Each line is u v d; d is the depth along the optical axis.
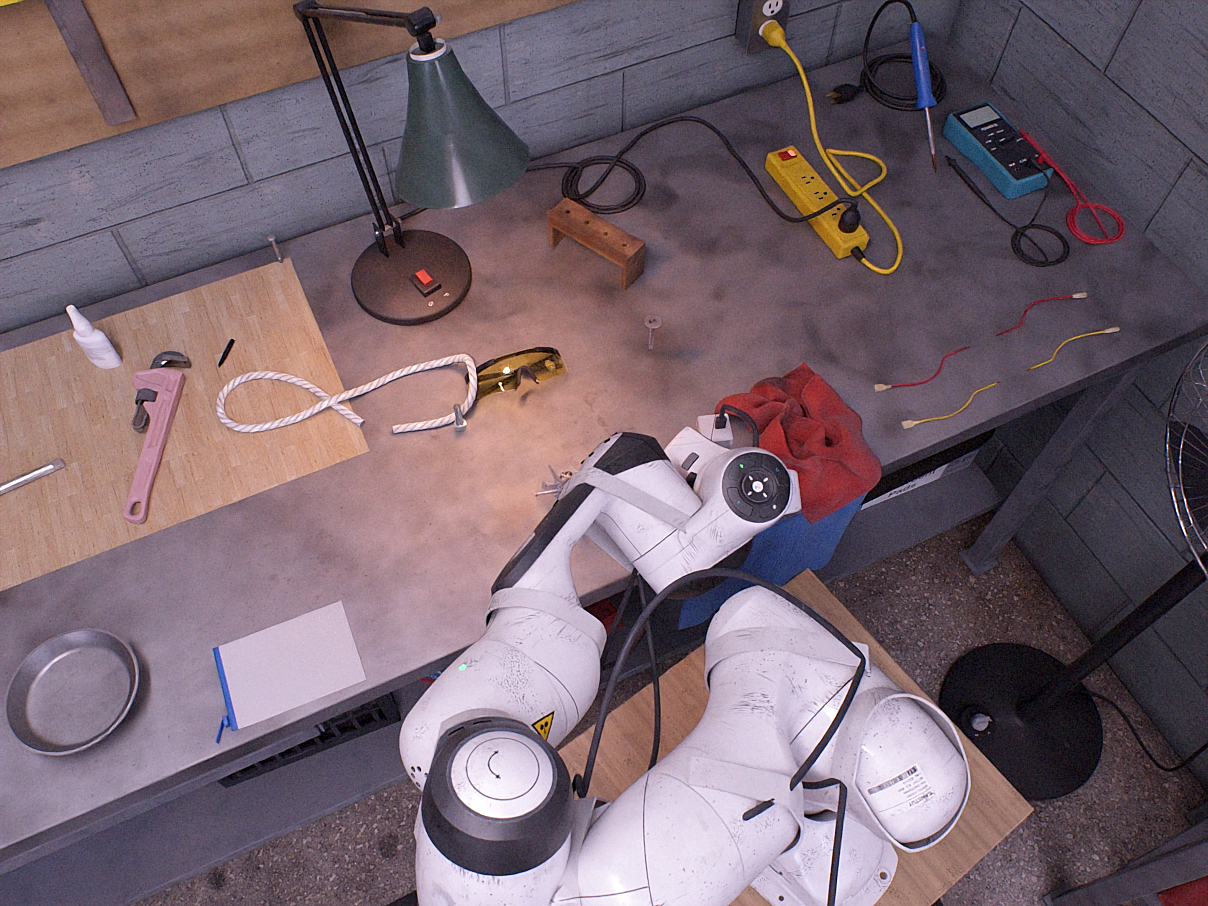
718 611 0.903
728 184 1.621
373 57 1.362
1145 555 1.898
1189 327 1.463
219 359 1.436
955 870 1.116
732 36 1.639
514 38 1.459
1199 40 1.411
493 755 0.663
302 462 1.344
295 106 1.390
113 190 1.370
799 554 1.524
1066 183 1.620
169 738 1.149
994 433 2.195
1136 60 1.518
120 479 1.331
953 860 1.122
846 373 1.420
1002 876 1.907
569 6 1.456
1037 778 1.982
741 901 1.100
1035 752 2.000
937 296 1.495
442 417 1.383
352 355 1.440
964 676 2.094
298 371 1.424
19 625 1.223
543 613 0.844
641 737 1.195
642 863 0.682
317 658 1.199
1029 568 2.247
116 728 1.156
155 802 1.259
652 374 1.420
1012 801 1.155
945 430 1.369
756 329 1.463
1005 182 1.586
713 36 1.621
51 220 1.364
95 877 1.724
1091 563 2.054
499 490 1.321
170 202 1.424
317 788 1.802
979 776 1.170
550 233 1.526
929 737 0.814
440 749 0.706
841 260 1.533
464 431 1.370
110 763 1.135
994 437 2.200
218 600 1.240
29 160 1.265
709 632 0.897
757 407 1.329
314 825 1.960
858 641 1.258
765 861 0.739
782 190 1.613
